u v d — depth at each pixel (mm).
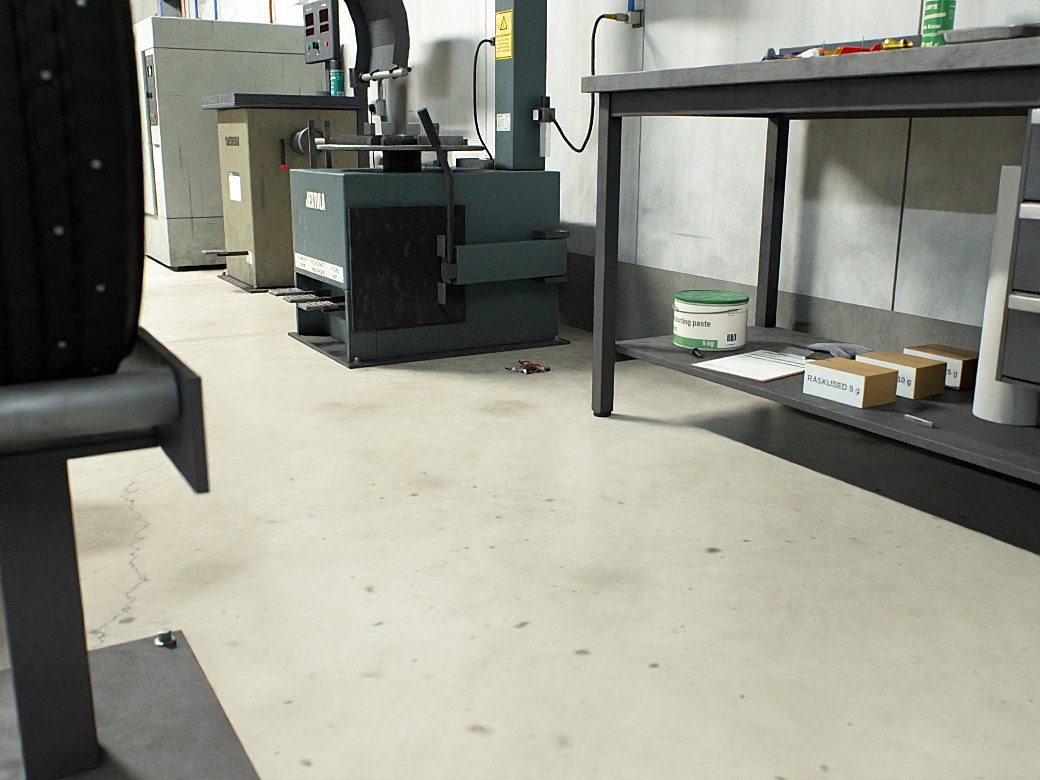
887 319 2713
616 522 2005
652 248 3565
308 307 3317
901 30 2570
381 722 1316
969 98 1685
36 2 772
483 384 3118
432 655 1486
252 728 1301
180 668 1423
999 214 1951
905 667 1461
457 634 1550
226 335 3859
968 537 1940
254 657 1478
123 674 1406
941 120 2500
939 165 2519
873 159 2692
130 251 877
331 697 1374
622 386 3104
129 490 2169
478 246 3366
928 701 1373
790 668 1456
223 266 5896
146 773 1188
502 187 3511
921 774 1215
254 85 5638
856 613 1626
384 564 1802
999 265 1954
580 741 1277
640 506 2093
